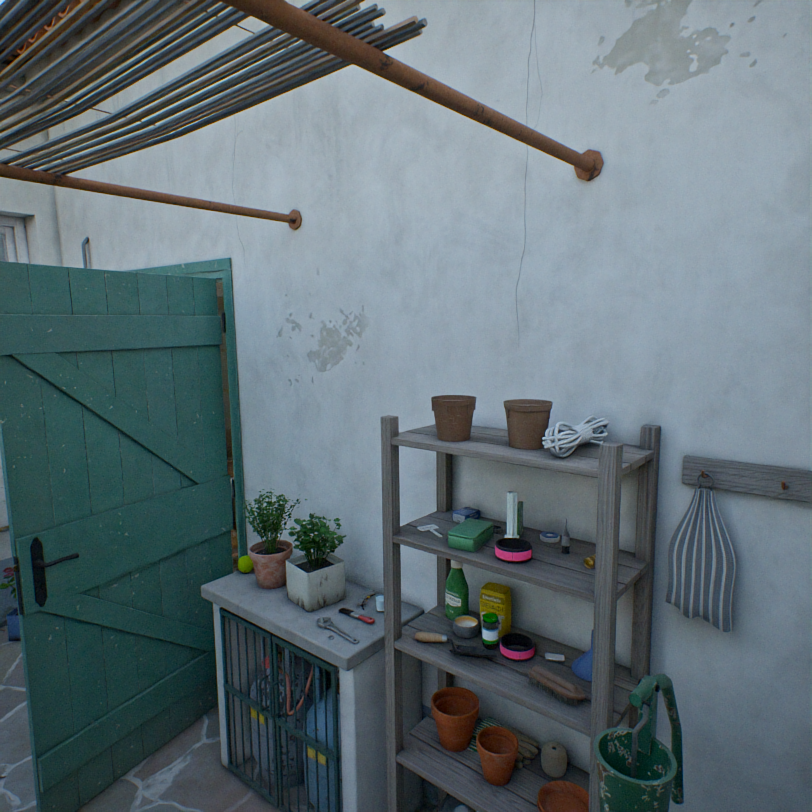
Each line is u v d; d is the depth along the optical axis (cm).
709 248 141.8
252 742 239.7
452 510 199.3
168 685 258.8
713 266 141.7
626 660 167.8
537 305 171.7
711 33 136.6
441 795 214.4
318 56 95.5
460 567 190.7
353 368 222.8
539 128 165.0
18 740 268.0
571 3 155.7
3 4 80.0
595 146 155.9
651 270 150.6
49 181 165.3
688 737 159.5
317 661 197.5
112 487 231.2
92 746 229.8
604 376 161.6
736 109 135.2
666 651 160.3
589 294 161.5
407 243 199.2
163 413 249.3
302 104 222.8
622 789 97.2
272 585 231.2
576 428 148.5
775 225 133.1
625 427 159.7
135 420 236.1
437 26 181.8
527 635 184.4
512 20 166.4
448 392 195.8
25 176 160.8
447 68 181.3
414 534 177.4
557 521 176.1
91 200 339.7
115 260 330.9
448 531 167.0
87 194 341.9
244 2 73.7
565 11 156.9
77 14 81.6
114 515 230.7
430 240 193.0
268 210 242.8
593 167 156.0
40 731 213.8
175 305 251.2
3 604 367.1
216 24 84.6
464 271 186.1
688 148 142.2
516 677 163.0
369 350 216.4
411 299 201.0
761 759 148.8
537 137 131.6
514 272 175.1
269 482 265.4
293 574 218.0
